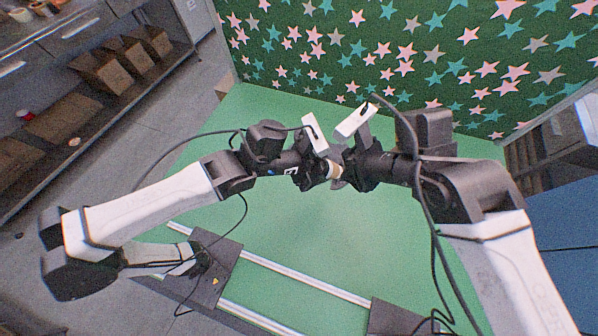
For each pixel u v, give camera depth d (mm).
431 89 783
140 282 646
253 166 353
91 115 1830
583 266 751
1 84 1224
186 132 1993
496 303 203
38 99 1863
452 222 222
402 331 554
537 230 953
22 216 1602
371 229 713
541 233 931
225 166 337
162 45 2232
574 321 724
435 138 248
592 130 870
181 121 2064
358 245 687
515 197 206
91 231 254
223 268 627
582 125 884
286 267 640
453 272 644
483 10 549
